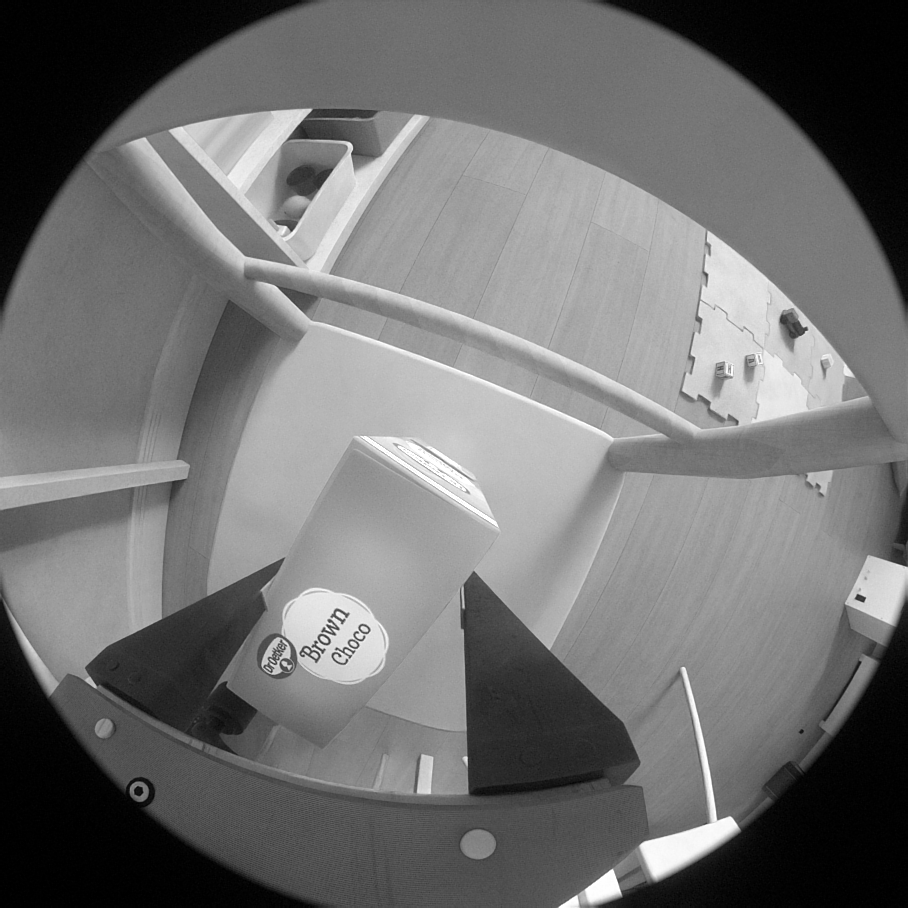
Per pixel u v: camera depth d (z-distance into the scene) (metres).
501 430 0.286
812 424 0.084
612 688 0.766
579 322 0.723
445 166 0.705
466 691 0.075
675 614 0.754
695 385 0.717
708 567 0.747
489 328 0.170
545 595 0.292
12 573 0.226
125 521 0.595
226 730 0.133
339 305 0.726
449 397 0.285
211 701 0.138
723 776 0.802
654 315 0.720
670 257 0.710
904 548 0.627
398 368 0.284
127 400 0.525
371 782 0.793
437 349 0.730
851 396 0.715
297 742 0.787
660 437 0.209
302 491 0.290
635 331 0.722
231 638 0.084
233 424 0.741
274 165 0.546
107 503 0.522
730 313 0.705
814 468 0.087
